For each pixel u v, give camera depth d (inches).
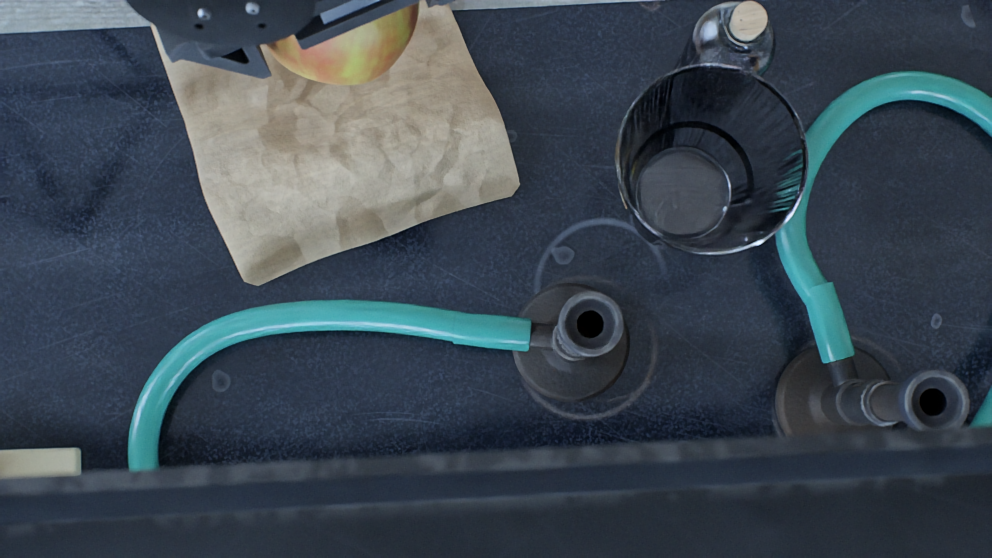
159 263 23.94
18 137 24.20
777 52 24.37
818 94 24.29
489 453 8.94
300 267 23.93
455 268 23.93
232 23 14.02
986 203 24.07
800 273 22.36
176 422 23.63
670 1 24.48
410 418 23.64
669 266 23.94
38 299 23.87
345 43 19.28
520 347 22.26
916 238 23.99
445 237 24.00
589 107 24.26
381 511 10.17
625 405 23.66
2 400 23.67
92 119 24.23
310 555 10.14
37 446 23.58
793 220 22.48
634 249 23.97
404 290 23.89
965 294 23.88
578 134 24.20
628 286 23.90
